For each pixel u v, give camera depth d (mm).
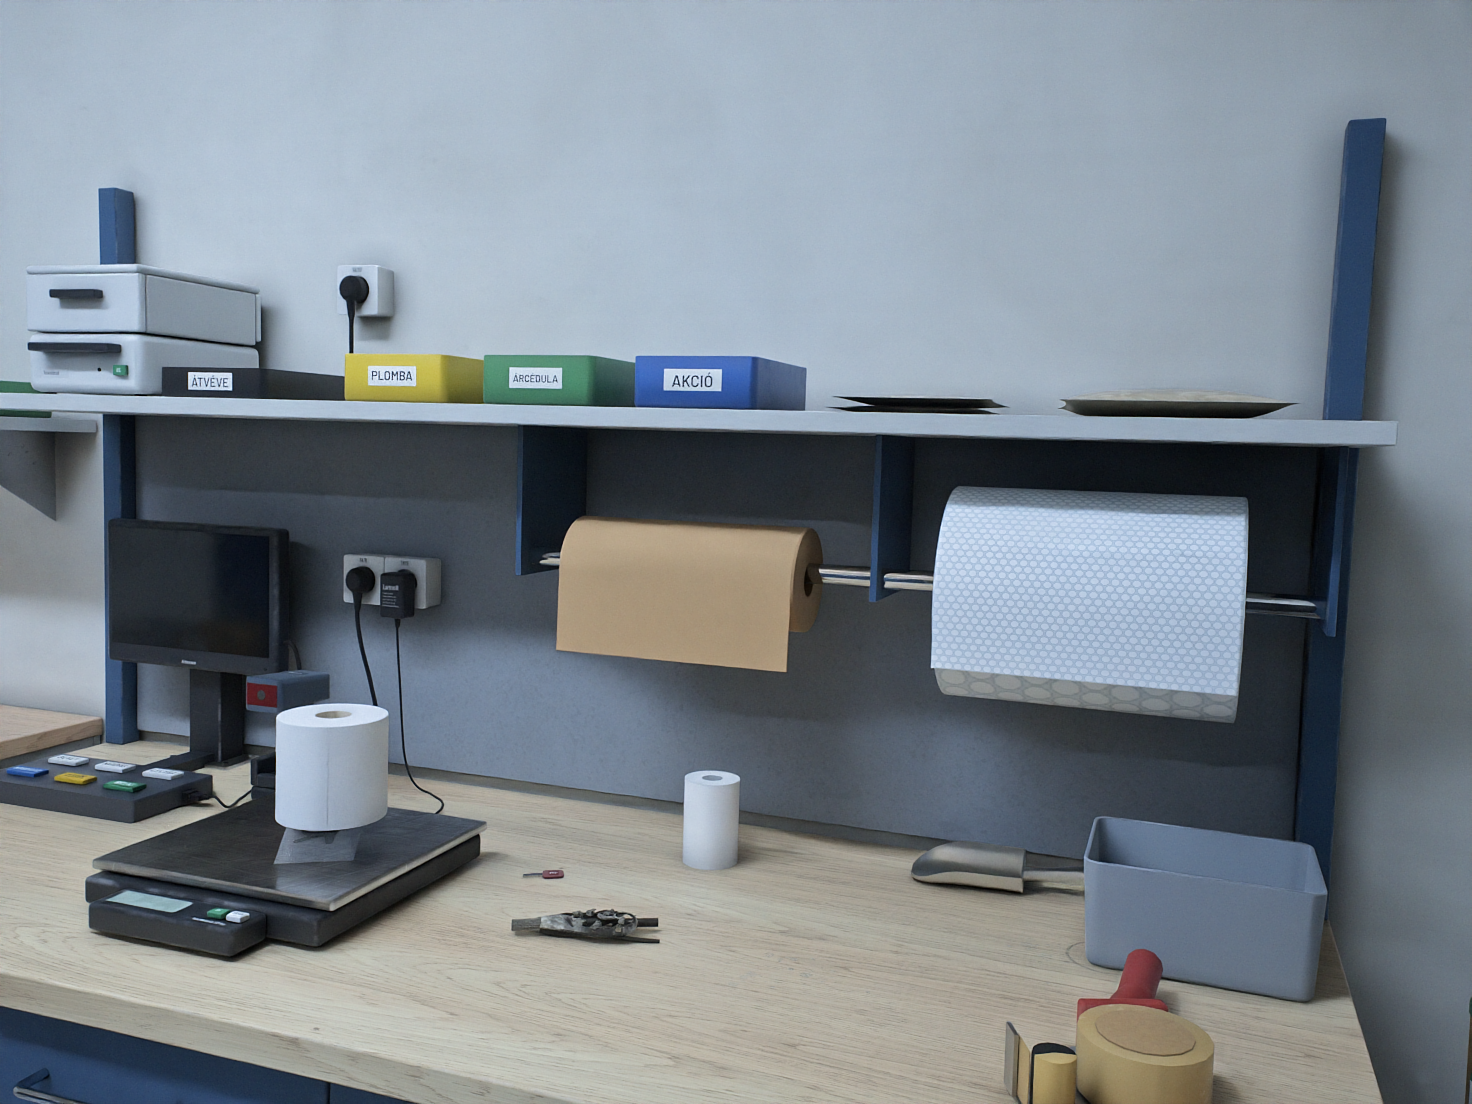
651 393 1414
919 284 1563
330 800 1345
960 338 1550
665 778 1714
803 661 1633
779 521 1632
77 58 2008
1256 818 1453
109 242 1955
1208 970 1216
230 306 1822
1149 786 1491
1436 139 1361
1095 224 1486
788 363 1630
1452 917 1404
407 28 1796
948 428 1269
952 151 1539
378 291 1797
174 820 1639
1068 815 1527
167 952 1230
